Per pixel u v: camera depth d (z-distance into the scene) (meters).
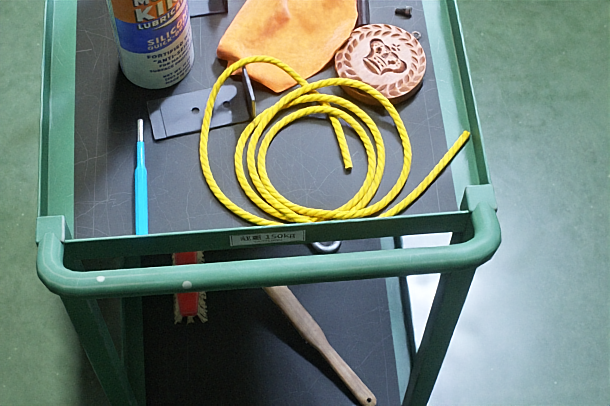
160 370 1.822
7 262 2.048
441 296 1.359
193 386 1.811
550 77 2.243
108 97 1.260
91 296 1.085
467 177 1.221
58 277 1.085
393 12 1.317
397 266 1.095
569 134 2.184
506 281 2.044
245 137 1.231
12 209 2.097
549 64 2.257
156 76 1.242
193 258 1.846
